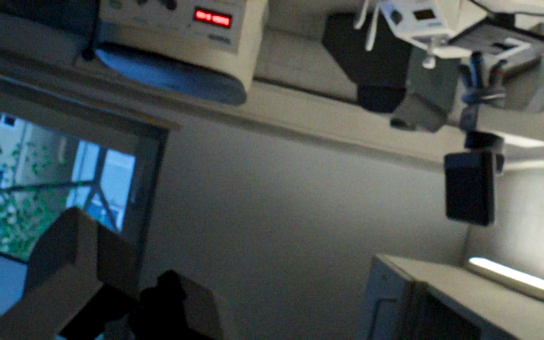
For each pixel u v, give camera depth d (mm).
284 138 1650
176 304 97
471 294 886
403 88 1260
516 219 1362
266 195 1612
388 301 1046
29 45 1515
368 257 1621
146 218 1643
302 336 1534
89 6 1628
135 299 83
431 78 1339
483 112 783
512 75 1650
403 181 1688
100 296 80
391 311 1003
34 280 80
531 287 951
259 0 1272
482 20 771
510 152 1387
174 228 1543
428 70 1326
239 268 1551
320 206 1631
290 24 1620
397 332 948
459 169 797
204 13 1144
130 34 1162
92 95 1581
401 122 1329
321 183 1647
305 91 1690
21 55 1537
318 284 1579
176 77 1177
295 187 1631
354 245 1622
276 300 1547
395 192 1677
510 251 1339
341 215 1636
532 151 1258
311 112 1625
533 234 1244
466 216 765
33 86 1513
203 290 104
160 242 1526
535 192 1300
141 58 1124
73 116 1647
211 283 1526
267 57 1693
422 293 970
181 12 1142
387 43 1306
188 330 90
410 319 956
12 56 1548
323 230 1617
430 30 1115
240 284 1540
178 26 1153
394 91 1271
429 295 954
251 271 1555
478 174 732
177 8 1138
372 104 1292
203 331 92
